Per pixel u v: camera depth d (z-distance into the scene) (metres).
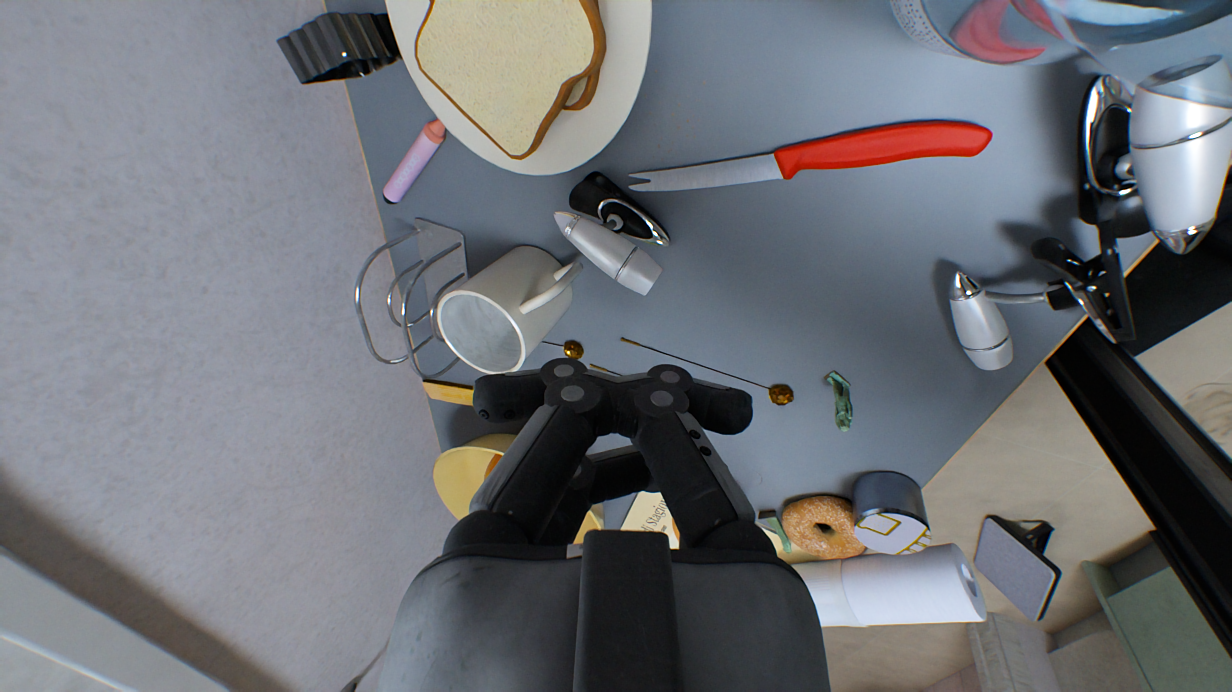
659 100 0.295
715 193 0.318
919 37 0.192
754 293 0.354
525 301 0.344
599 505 0.517
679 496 0.114
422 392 0.619
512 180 0.365
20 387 0.254
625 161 0.326
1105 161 0.226
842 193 0.292
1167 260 0.720
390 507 0.627
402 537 0.678
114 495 0.312
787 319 0.358
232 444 0.383
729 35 0.262
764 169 0.292
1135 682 1.215
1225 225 0.664
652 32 0.274
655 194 0.333
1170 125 0.172
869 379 0.366
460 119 0.332
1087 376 0.737
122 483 0.315
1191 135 0.170
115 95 0.256
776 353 0.380
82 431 0.286
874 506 0.393
